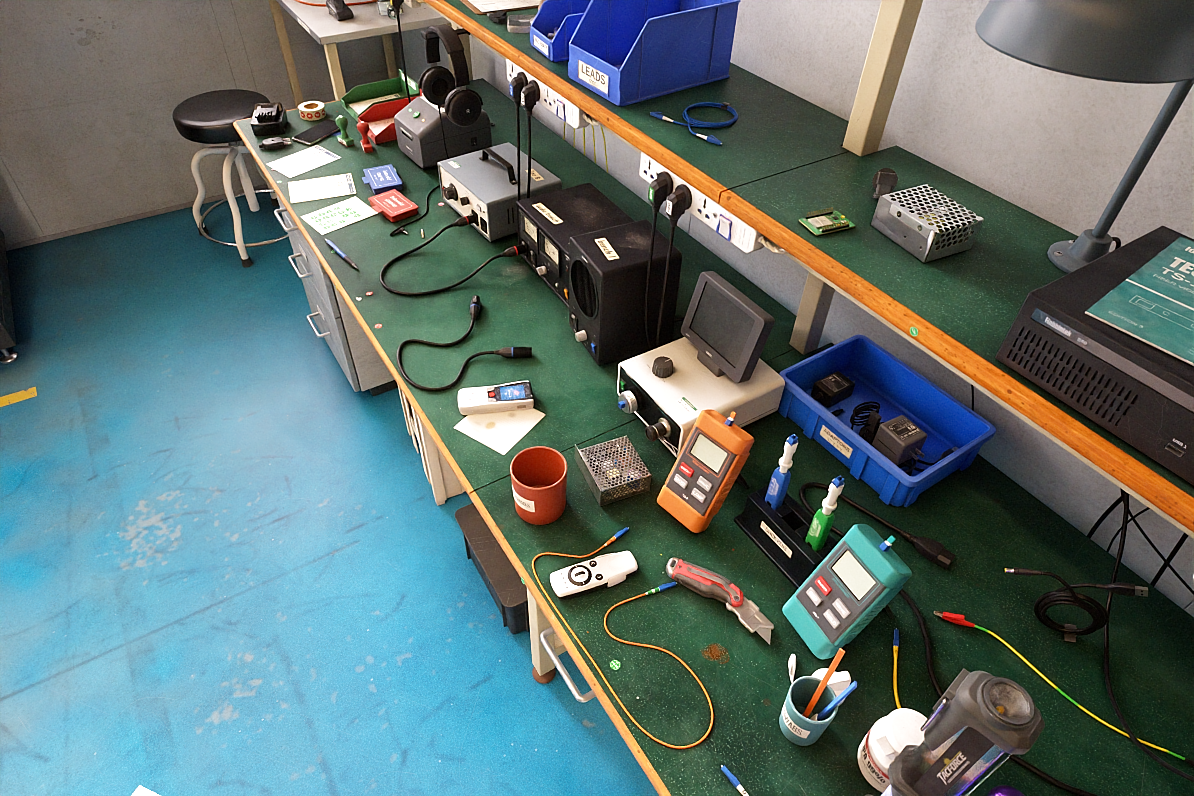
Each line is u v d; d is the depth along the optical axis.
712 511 1.033
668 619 0.961
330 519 1.922
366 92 2.112
